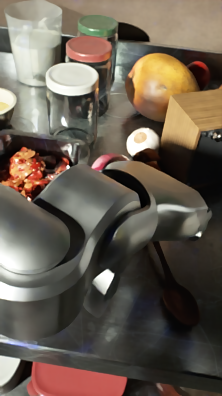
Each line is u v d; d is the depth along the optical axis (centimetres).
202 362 38.0
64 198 18.5
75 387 82.0
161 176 28.5
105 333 39.5
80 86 52.0
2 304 15.0
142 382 98.4
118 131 66.6
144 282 44.4
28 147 56.8
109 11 80.3
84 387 82.2
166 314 41.6
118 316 41.0
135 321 40.7
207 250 48.5
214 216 53.0
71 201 18.3
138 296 43.0
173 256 47.4
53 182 19.0
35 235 15.7
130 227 19.0
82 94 52.8
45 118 68.0
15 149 57.2
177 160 55.0
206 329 40.6
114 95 75.7
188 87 62.4
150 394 96.4
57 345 38.3
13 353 40.1
